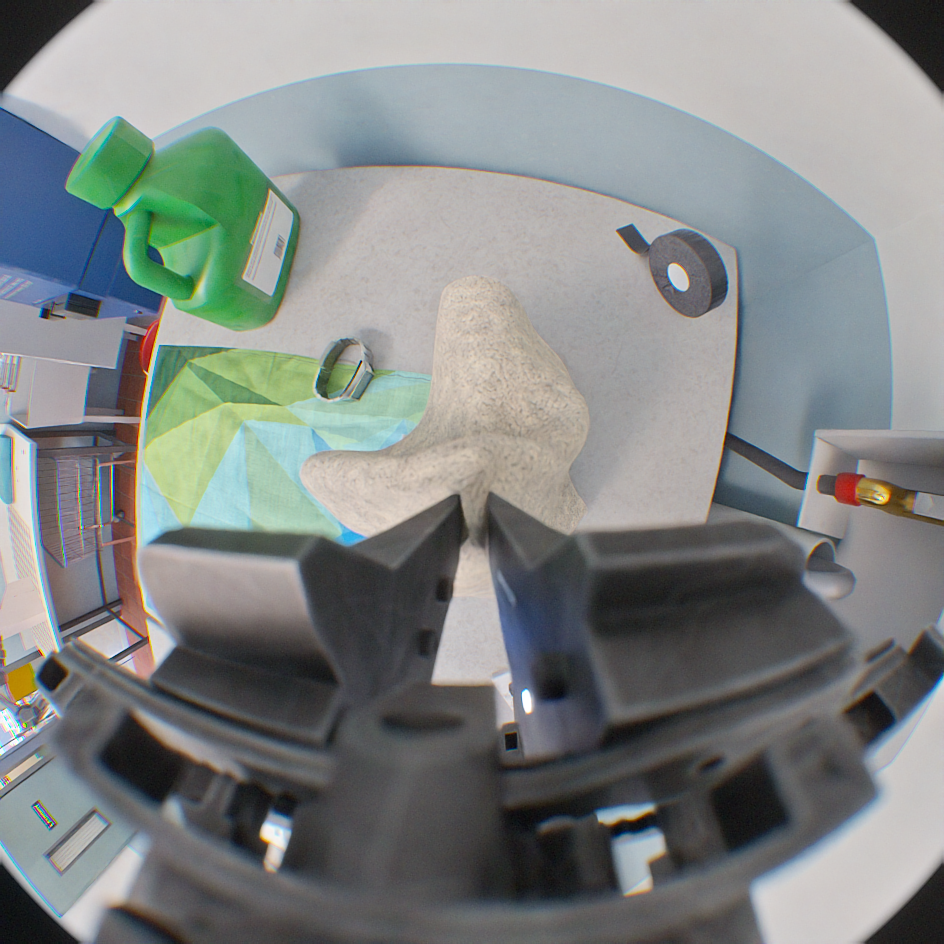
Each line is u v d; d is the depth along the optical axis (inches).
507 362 5.98
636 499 12.52
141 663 67.88
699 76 4.21
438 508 3.47
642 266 11.57
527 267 11.94
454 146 11.25
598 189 12.26
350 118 9.35
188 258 8.07
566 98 7.29
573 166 11.15
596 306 11.92
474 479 3.74
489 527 3.58
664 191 10.72
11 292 6.87
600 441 12.41
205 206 6.57
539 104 7.91
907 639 4.11
